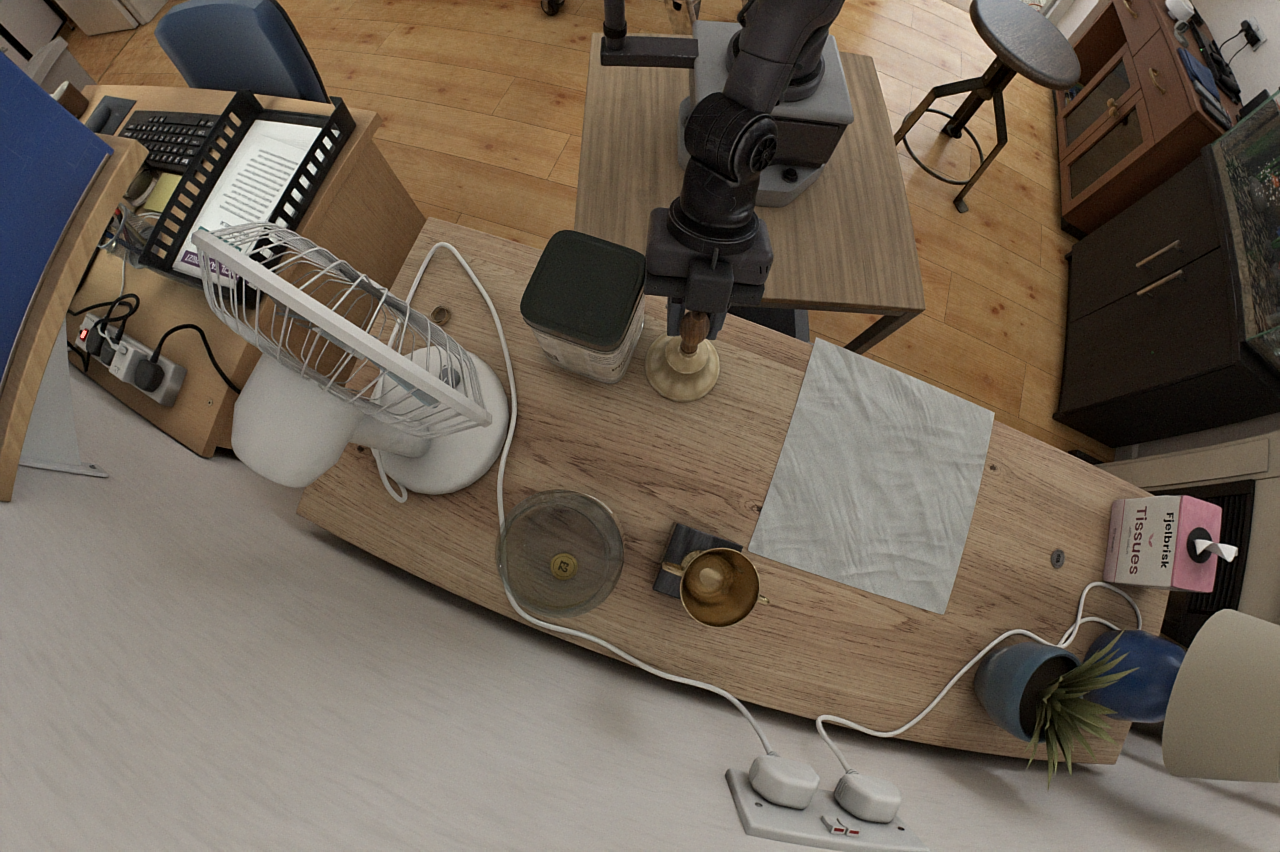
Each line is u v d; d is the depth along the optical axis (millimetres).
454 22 1682
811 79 575
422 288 596
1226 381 763
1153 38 928
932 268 1473
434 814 199
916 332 1430
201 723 173
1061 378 1405
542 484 551
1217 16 847
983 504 546
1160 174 1042
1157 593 515
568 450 559
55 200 205
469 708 327
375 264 916
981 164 1331
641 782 305
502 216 1497
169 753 141
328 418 308
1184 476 916
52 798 74
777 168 721
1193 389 866
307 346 804
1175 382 891
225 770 154
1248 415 796
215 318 654
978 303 1452
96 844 73
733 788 322
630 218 752
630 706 444
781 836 265
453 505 546
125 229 598
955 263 1479
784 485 550
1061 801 374
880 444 559
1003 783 429
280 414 288
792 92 577
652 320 588
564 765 296
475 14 1690
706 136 314
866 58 831
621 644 518
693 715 470
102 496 321
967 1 1766
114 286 670
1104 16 1226
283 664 267
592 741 346
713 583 436
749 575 387
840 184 769
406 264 603
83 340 614
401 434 463
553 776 277
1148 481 1045
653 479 553
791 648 516
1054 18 1673
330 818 163
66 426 307
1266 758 173
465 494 548
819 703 503
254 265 220
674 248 378
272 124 719
